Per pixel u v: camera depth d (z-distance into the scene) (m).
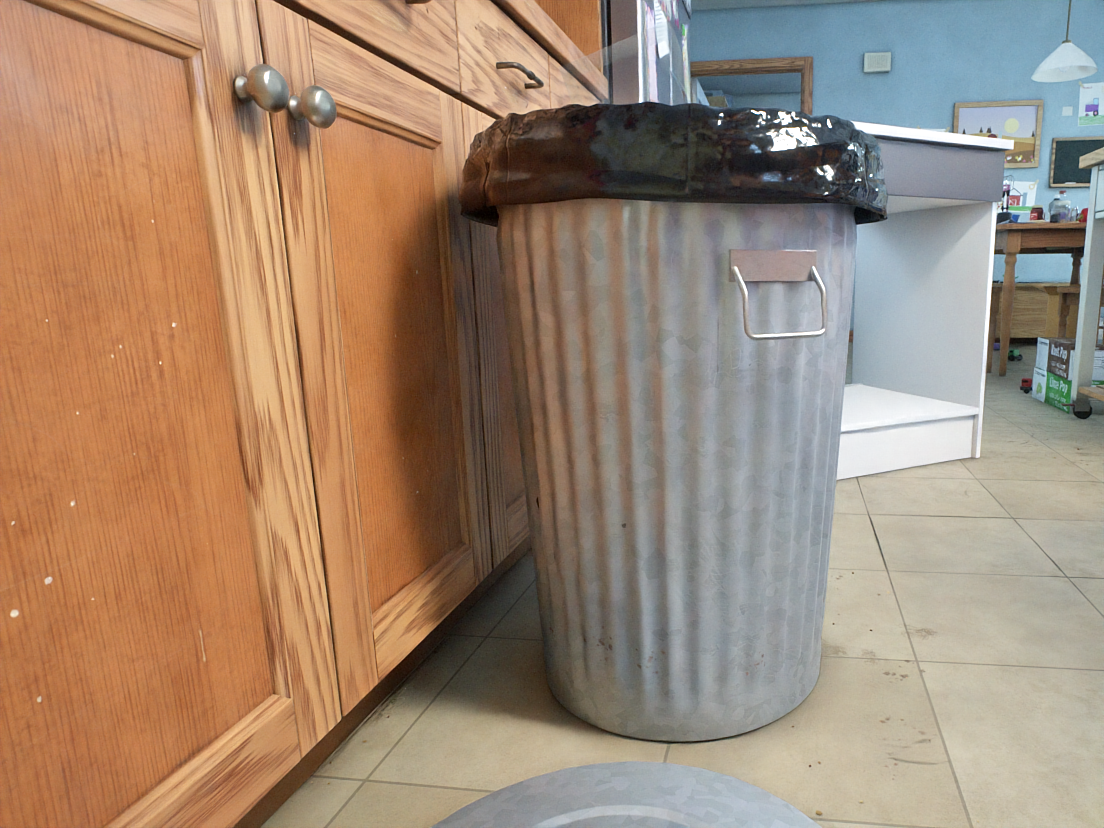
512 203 0.676
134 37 0.447
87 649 0.424
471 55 0.897
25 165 0.388
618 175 0.622
